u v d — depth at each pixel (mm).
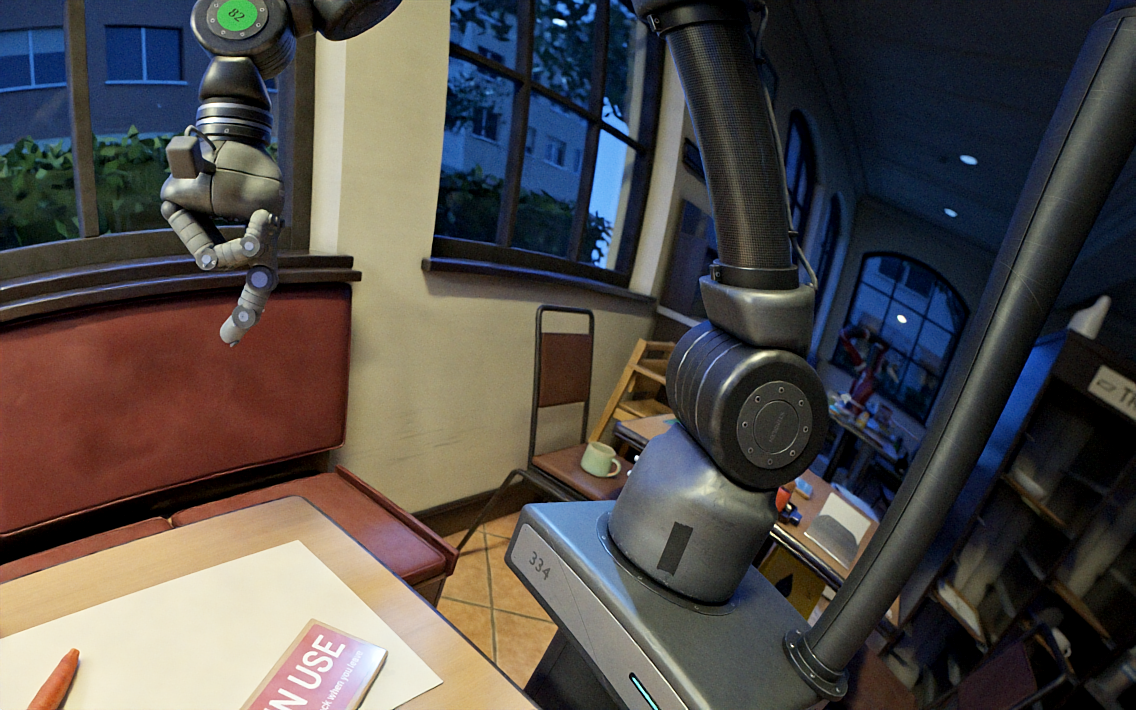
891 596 230
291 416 1121
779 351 236
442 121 833
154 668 456
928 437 165
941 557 728
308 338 1025
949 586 812
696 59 140
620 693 397
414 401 1380
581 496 1255
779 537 676
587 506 501
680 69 159
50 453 934
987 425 109
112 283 824
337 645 456
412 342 1240
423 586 1075
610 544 447
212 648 472
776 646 347
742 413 278
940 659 892
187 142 250
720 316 280
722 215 220
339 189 890
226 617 500
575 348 1266
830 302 2930
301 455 1208
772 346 239
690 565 369
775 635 357
